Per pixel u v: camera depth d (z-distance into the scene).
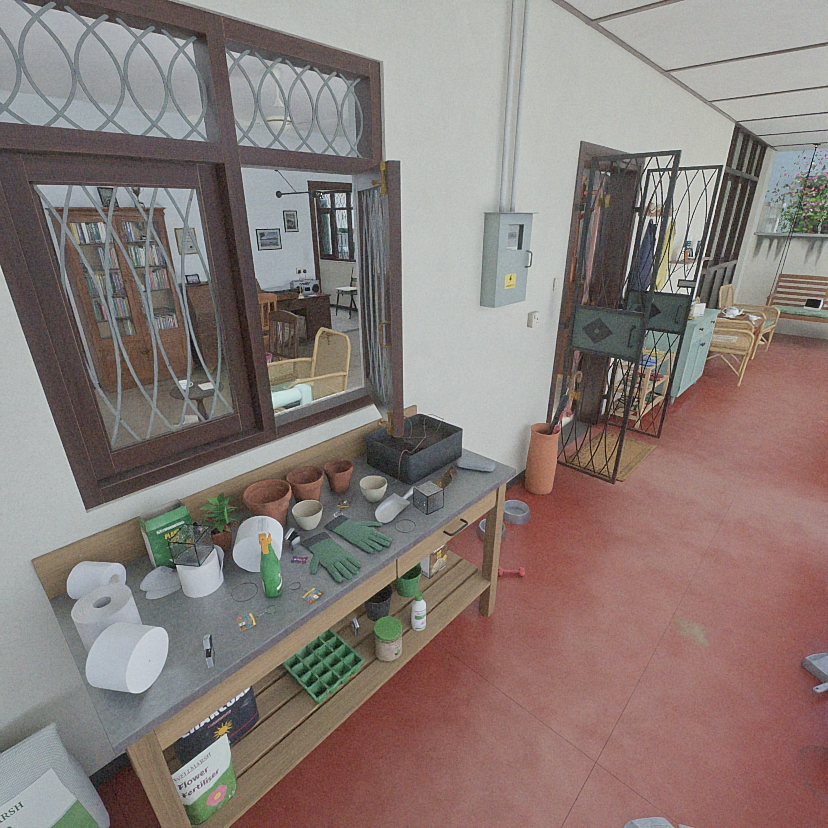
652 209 3.670
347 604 1.367
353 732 1.689
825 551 2.581
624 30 2.463
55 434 1.166
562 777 1.545
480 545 2.660
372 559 1.387
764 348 6.609
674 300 3.458
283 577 1.319
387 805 1.474
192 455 1.476
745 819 1.424
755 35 2.507
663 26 2.405
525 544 2.665
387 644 1.669
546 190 2.521
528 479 3.145
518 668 1.929
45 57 3.187
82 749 1.449
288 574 1.330
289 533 1.402
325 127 5.866
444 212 1.982
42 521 1.197
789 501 3.043
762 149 6.686
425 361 2.168
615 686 1.849
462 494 1.711
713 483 3.258
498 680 1.879
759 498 3.079
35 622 1.250
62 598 1.244
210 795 1.228
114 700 0.977
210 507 1.317
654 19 2.320
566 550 2.614
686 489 3.189
